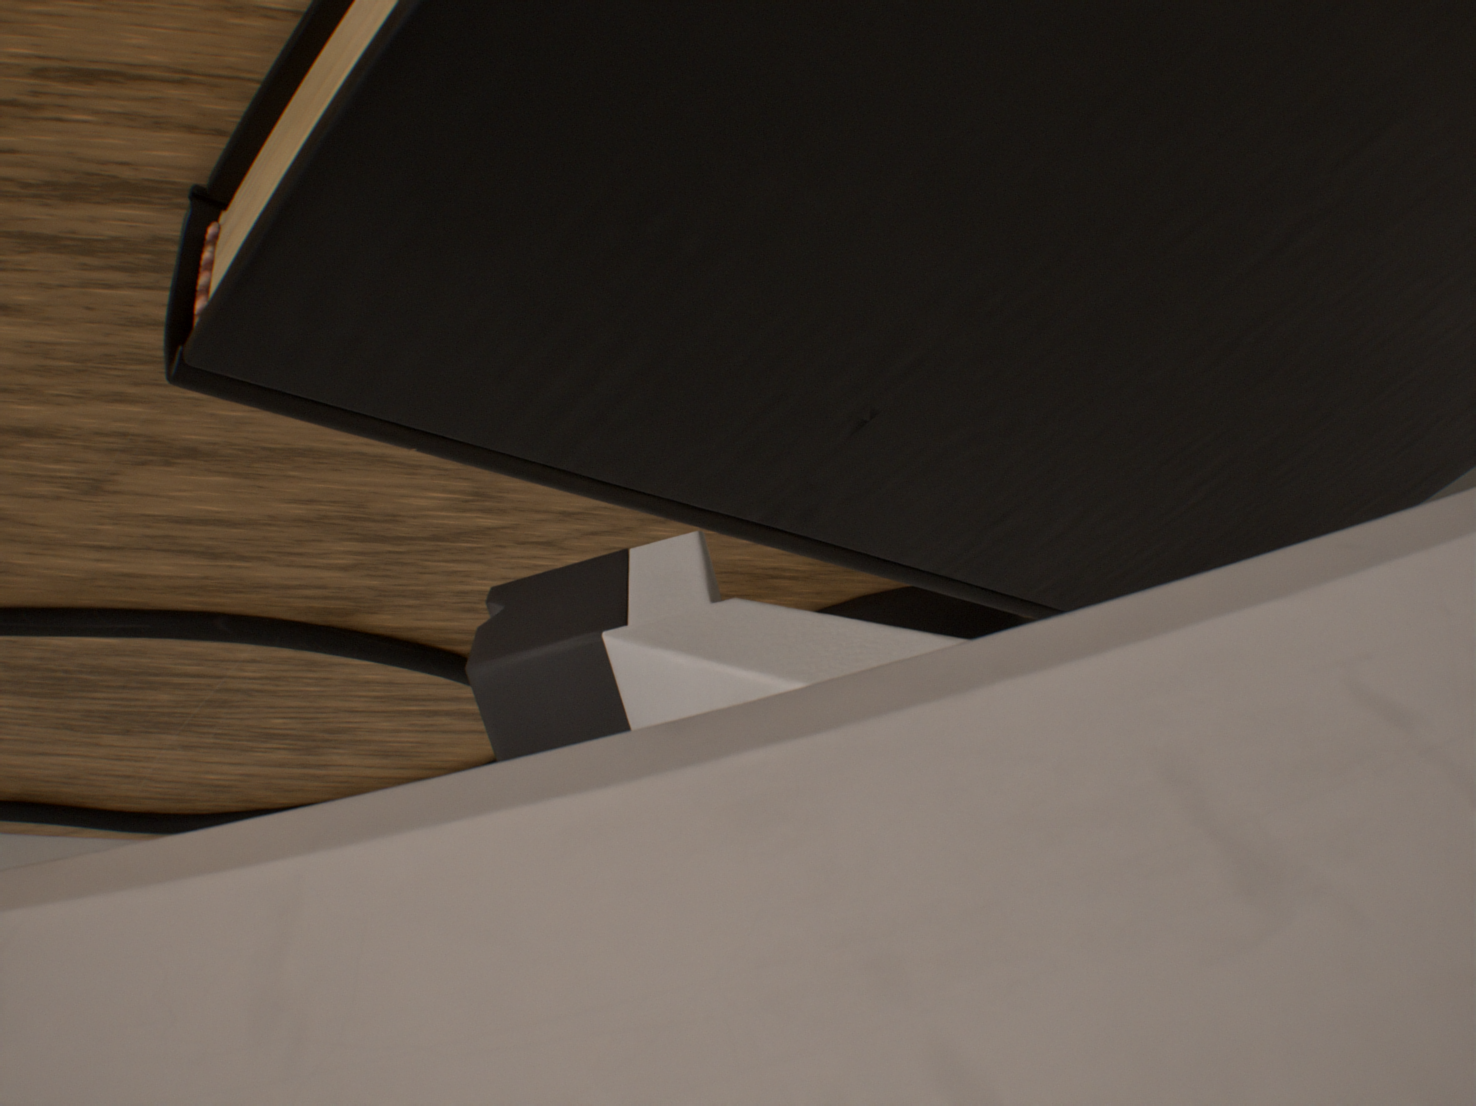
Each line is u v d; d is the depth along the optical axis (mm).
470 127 104
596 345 132
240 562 205
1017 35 105
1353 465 189
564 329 129
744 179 116
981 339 143
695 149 111
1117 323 145
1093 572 202
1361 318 154
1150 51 109
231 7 118
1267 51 111
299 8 120
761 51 103
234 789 283
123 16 114
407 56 96
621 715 71
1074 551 194
